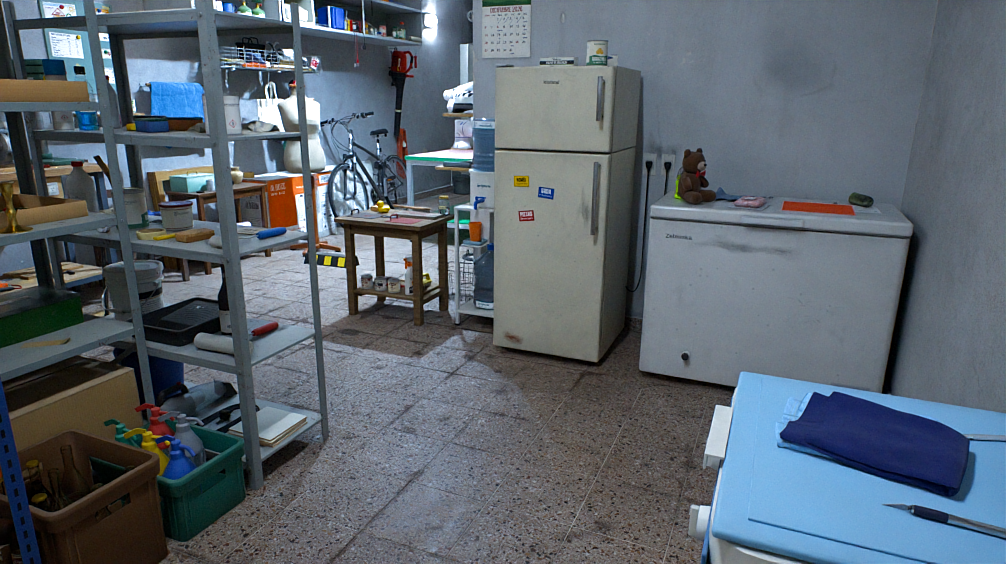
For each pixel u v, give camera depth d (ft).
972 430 3.076
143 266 8.396
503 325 11.173
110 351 11.286
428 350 11.458
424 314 13.363
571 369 10.706
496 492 7.343
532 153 10.189
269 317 13.097
